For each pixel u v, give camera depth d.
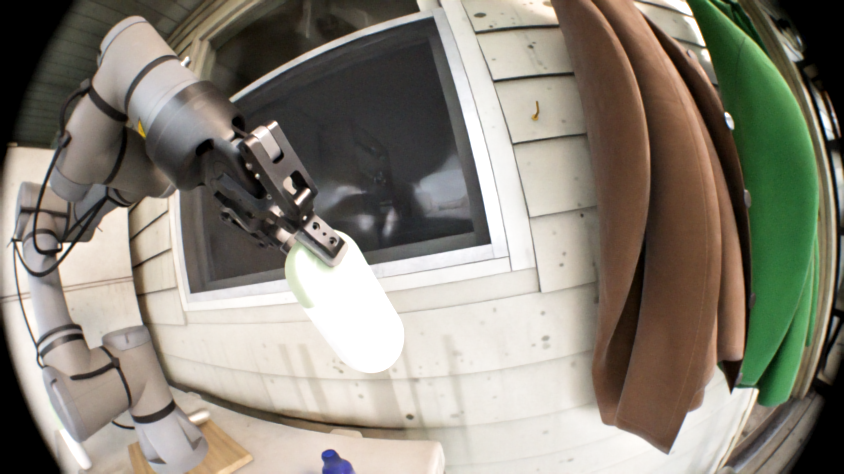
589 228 0.322
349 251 0.207
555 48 0.309
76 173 0.071
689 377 0.133
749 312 0.124
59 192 0.058
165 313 0.507
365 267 0.216
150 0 0.275
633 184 0.181
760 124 0.136
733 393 0.246
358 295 0.207
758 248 0.177
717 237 0.125
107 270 0.381
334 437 0.316
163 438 0.162
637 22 0.154
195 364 0.496
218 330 0.459
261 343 0.430
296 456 0.265
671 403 0.145
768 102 0.104
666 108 0.150
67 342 0.071
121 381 0.134
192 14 0.488
